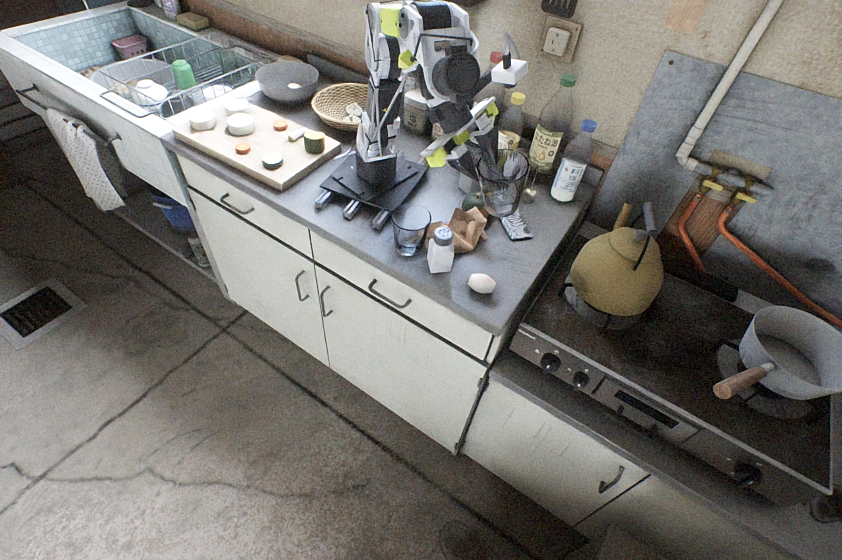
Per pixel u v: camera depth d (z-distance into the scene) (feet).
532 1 3.355
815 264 3.334
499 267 3.176
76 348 5.364
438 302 3.025
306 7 4.603
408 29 2.076
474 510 4.497
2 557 3.957
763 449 2.563
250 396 5.127
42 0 7.431
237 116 3.925
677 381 2.822
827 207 3.076
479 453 4.434
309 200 3.509
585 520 4.011
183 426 4.839
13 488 4.322
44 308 5.699
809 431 2.659
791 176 3.085
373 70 2.733
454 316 3.121
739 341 3.062
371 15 2.462
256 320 5.831
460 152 2.322
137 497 4.347
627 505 3.454
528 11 3.415
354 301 3.839
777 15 2.650
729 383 2.239
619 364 2.877
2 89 7.531
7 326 5.489
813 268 3.359
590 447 3.261
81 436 4.688
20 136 7.770
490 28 3.660
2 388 4.971
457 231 3.343
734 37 2.820
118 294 5.939
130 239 6.620
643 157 3.577
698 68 3.013
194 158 3.801
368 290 3.587
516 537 4.362
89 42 5.710
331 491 4.517
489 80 1.984
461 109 2.260
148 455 4.612
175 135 3.911
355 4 4.249
